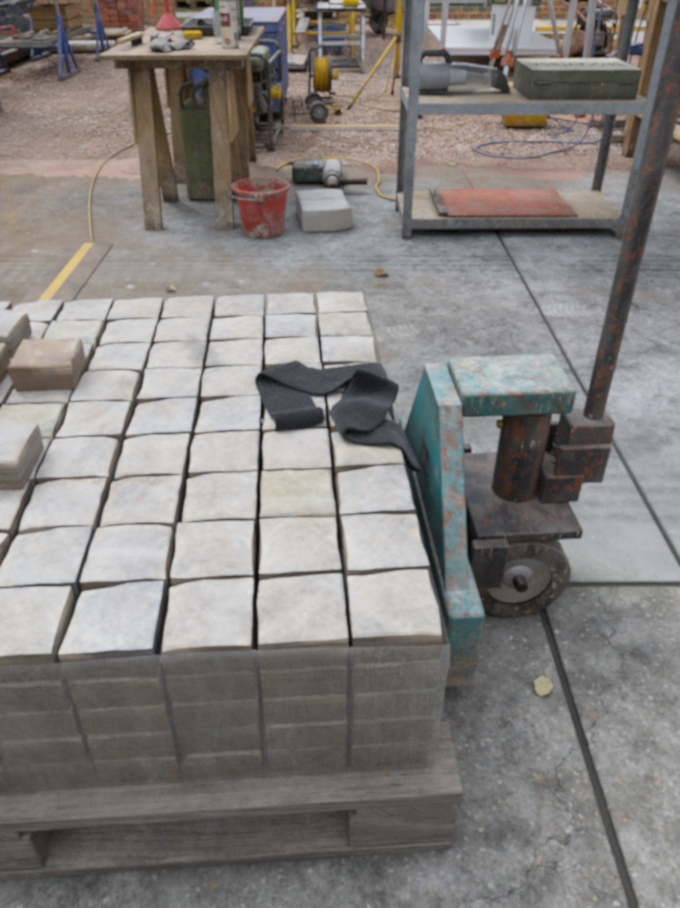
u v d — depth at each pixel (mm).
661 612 1317
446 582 1086
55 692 791
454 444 1081
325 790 892
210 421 1116
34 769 872
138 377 1244
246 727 859
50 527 922
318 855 959
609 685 1189
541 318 2331
